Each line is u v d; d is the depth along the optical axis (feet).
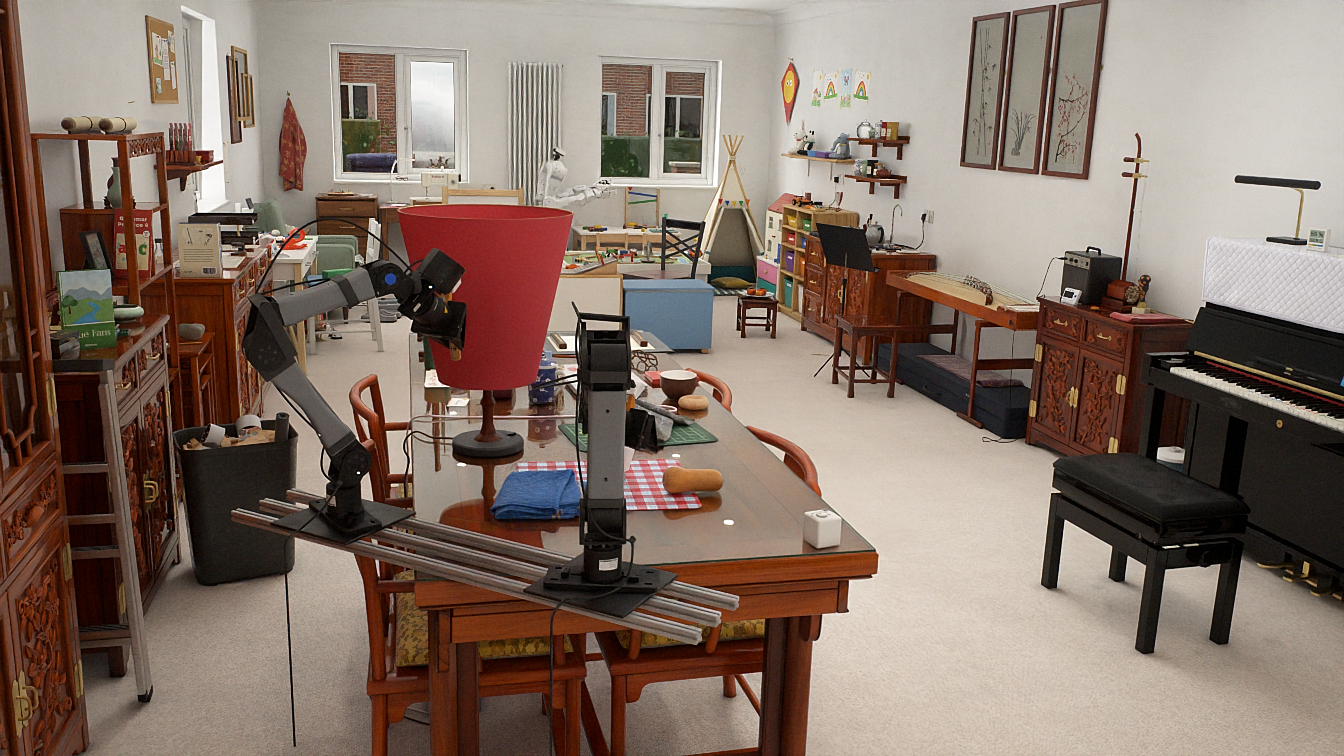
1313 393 12.674
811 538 6.910
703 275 28.937
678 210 35.503
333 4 31.757
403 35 32.405
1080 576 13.483
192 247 16.167
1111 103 18.442
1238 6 15.597
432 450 8.670
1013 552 14.175
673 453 8.797
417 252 7.976
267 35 31.562
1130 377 16.300
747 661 8.329
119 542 9.298
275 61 31.763
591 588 5.966
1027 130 20.911
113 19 15.832
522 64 33.133
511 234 7.788
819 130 31.419
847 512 15.431
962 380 21.085
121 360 10.381
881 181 25.876
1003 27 21.661
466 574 6.188
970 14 22.941
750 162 35.700
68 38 13.671
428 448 8.718
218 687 10.299
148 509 11.531
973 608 12.495
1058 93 19.895
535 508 7.214
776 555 6.804
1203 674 11.143
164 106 19.082
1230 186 15.827
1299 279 12.964
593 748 8.947
